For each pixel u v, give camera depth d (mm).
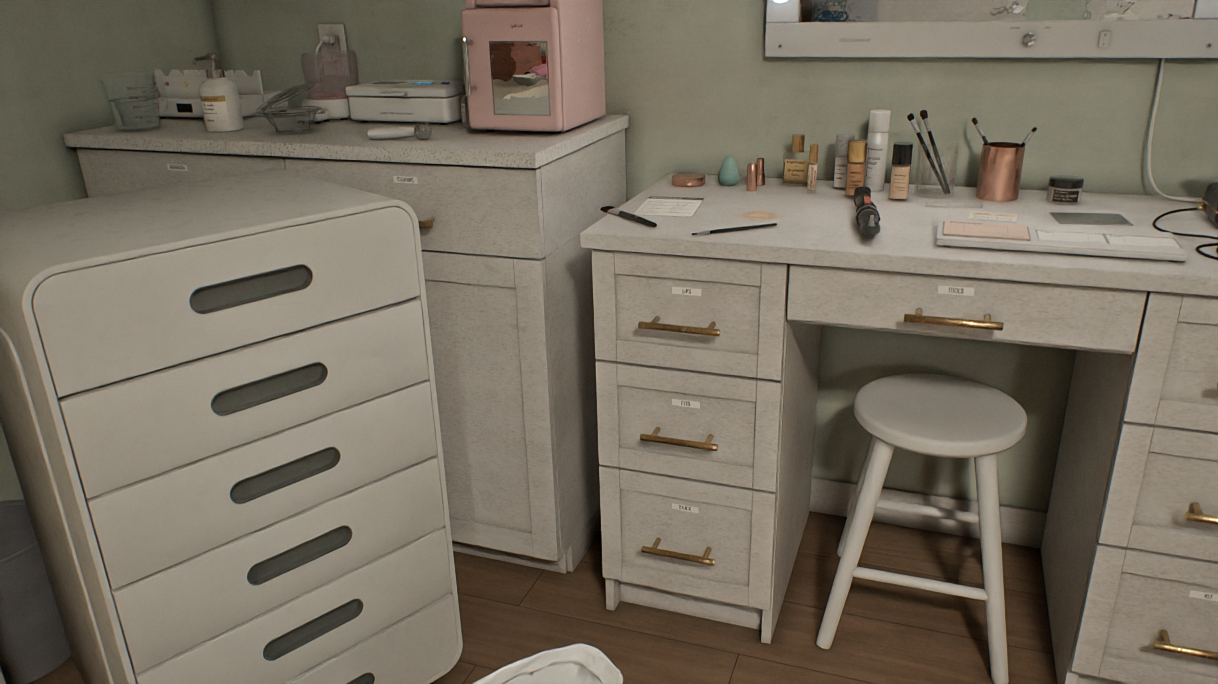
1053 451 1893
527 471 1792
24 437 1239
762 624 1697
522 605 1831
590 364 1896
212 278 1157
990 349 1861
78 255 1066
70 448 1090
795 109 1821
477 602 1844
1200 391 1282
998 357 1862
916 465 2007
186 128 1889
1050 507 1895
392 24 2053
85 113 1911
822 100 1797
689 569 1695
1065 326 1304
